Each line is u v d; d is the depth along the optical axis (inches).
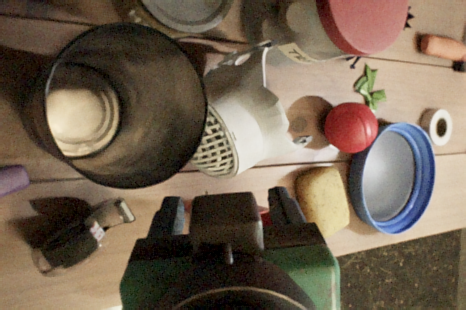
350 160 25.21
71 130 16.43
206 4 15.79
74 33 16.31
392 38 17.09
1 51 15.09
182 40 18.68
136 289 5.51
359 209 24.65
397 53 26.27
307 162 23.22
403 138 27.12
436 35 28.16
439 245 91.89
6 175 14.98
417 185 27.85
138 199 18.27
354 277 78.34
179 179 19.21
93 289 17.58
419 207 27.47
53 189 16.42
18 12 15.26
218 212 5.80
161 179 10.40
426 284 90.62
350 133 21.41
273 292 4.52
